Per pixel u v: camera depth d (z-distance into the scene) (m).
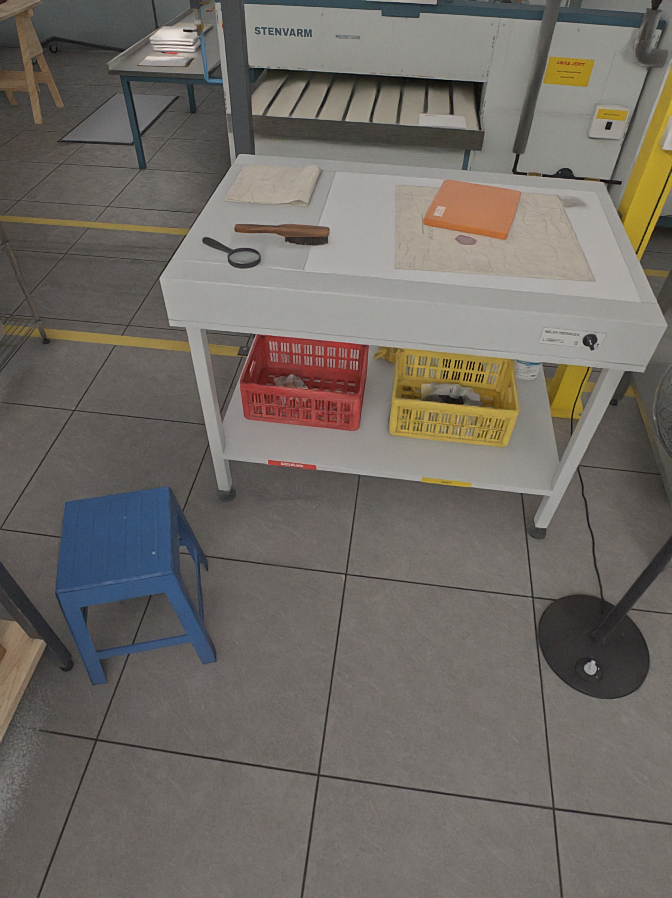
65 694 1.606
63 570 1.362
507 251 1.518
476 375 2.186
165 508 1.491
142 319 2.810
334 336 1.457
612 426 2.374
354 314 1.401
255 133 3.189
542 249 1.530
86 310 2.853
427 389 2.100
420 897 1.313
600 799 1.455
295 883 1.327
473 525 2.025
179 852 1.362
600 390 1.507
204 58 3.313
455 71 3.141
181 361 2.599
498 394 2.105
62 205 3.624
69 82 5.361
